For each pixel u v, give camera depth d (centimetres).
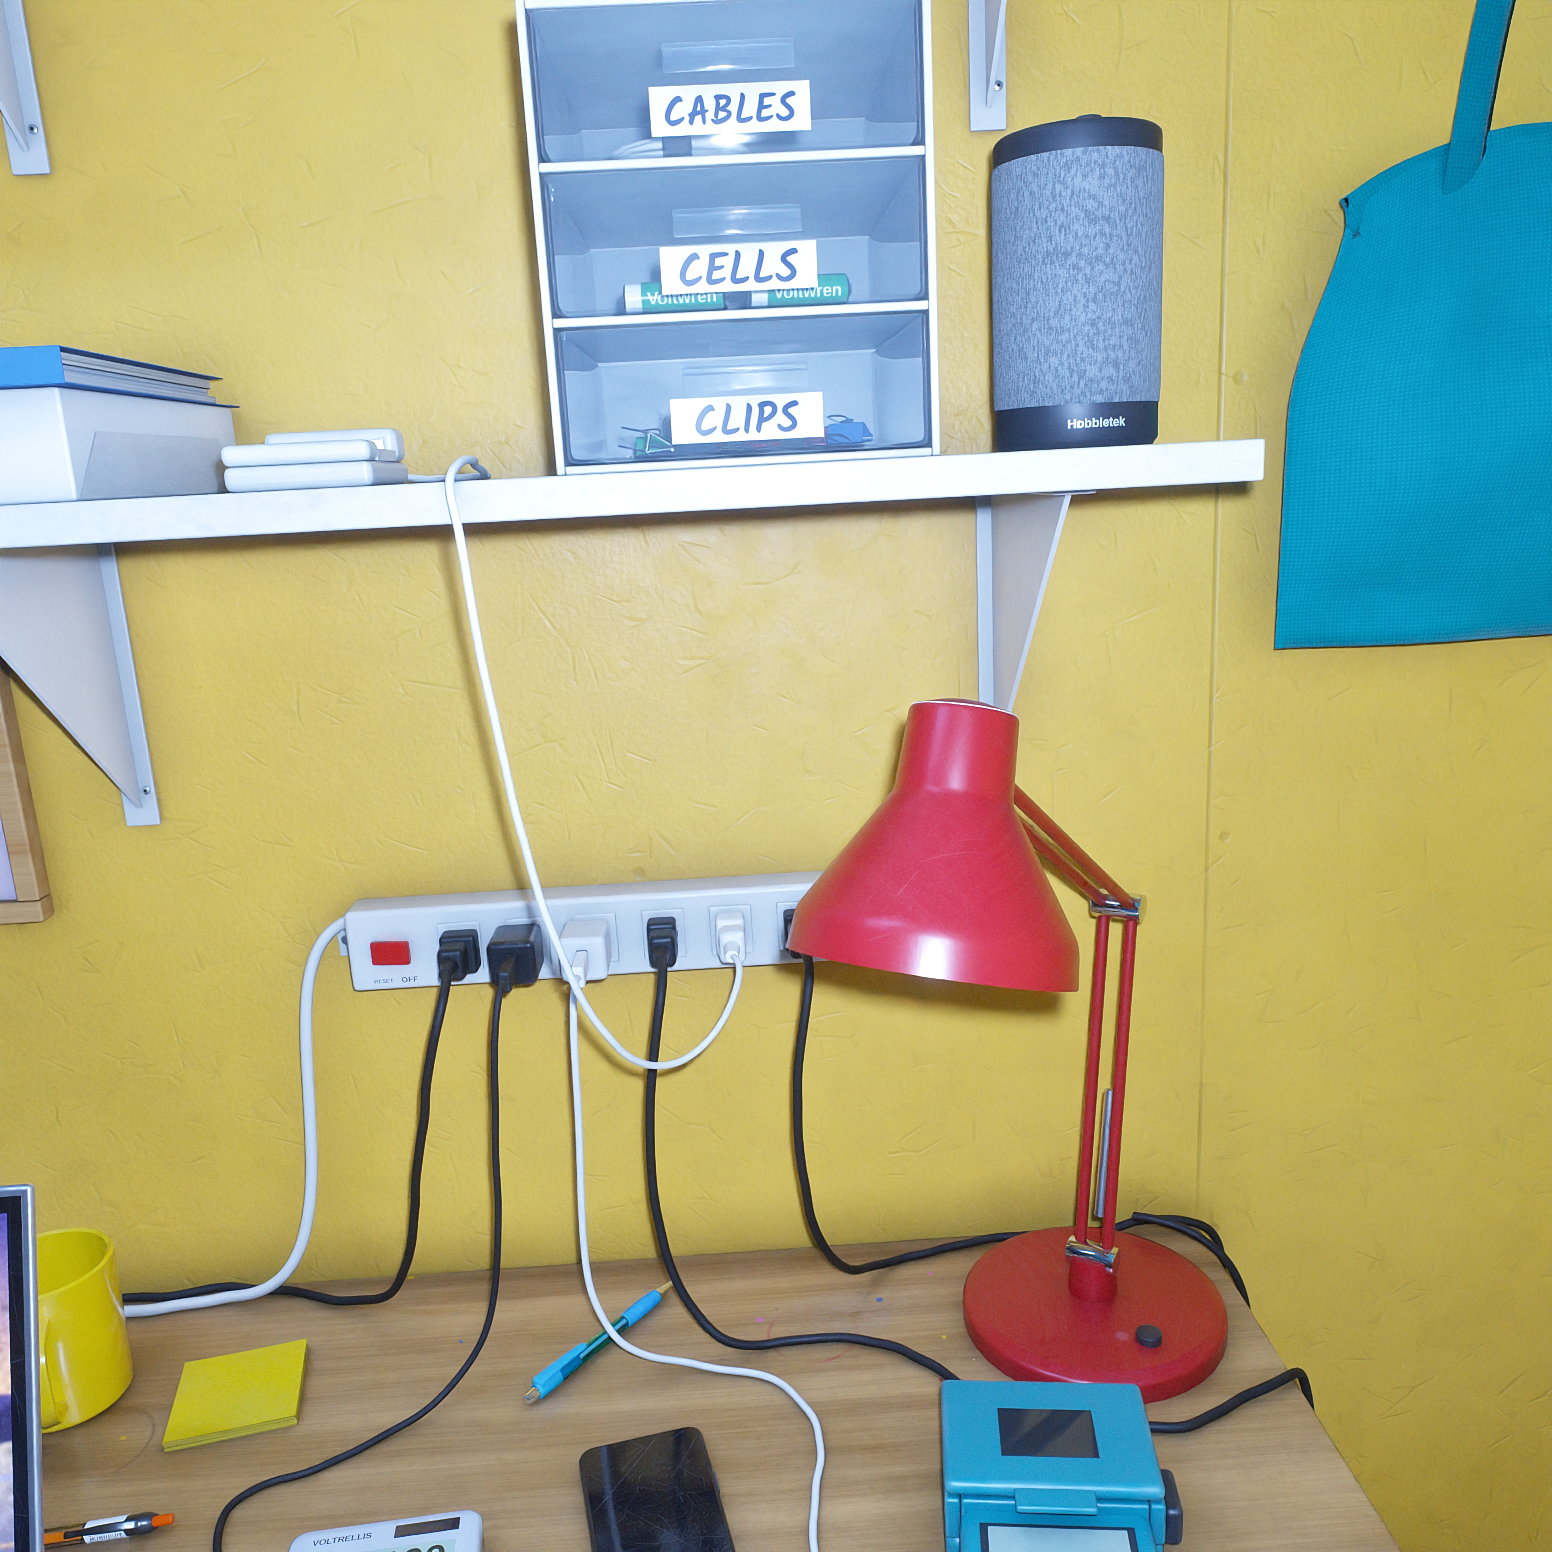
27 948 89.1
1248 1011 94.0
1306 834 91.0
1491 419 76.1
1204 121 79.9
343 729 86.5
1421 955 93.5
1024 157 65.3
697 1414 80.0
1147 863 91.0
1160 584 86.5
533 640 85.6
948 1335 86.0
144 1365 87.2
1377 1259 99.3
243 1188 94.0
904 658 86.9
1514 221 75.5
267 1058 91.7
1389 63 79.6
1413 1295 100.2
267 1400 82.2
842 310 59.9
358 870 88.8
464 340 81.1
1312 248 81.9
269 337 80.6
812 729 87.8
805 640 86.4
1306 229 81.7
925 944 54.5
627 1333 87.9
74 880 88.1
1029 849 59.2
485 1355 86.4
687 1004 92.1
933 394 60.9
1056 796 89.6
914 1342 85.5
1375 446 78.1
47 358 57.6
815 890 59.5
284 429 81.9
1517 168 75.7
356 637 85.1
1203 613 87.1
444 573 84.4
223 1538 72.4
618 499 60.3
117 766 83.5
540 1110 93.5
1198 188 80.8
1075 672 87.7
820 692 87.2
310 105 77.7
